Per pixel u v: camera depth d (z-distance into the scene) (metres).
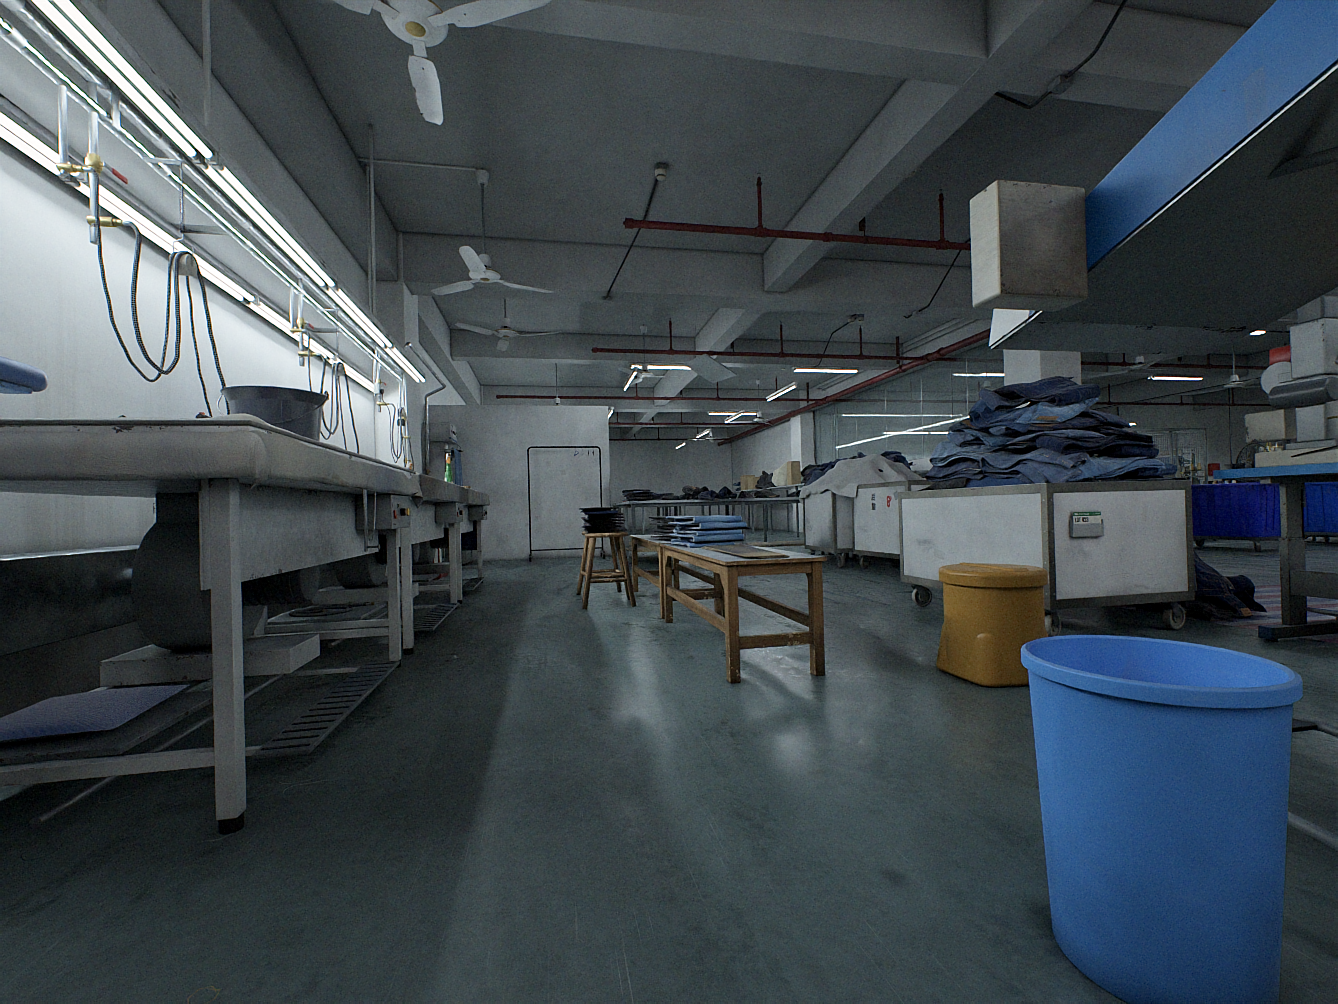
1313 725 1.212
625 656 2.629
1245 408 17.143
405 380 5.916
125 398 2.408
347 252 5.179
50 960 0.879
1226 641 2.608
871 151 4.432
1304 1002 0.748
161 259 2.657
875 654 2.546
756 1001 0.772
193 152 2.129
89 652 2.188
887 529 5.443
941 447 3.552
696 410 14.085
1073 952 0.815
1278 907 0.715
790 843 1.132
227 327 3.194
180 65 2.835
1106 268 1.158
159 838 1.211
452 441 7.776
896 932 0.889
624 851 1.120
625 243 6.319
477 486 8.340
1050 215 1.135
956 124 3.818
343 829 1.227
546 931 0.911
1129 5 3.440
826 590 4.520
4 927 0.954
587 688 2.166
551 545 8.531
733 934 0.894
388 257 5.577
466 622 3.573
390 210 5.511
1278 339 10.961
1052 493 2.647
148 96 1.832
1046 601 2.657
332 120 4.168
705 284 6.538
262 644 1.913
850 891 0.987
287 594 1.883
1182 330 1.405
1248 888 0.697
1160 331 1.402
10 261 1.905
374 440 5.839
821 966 0.828
